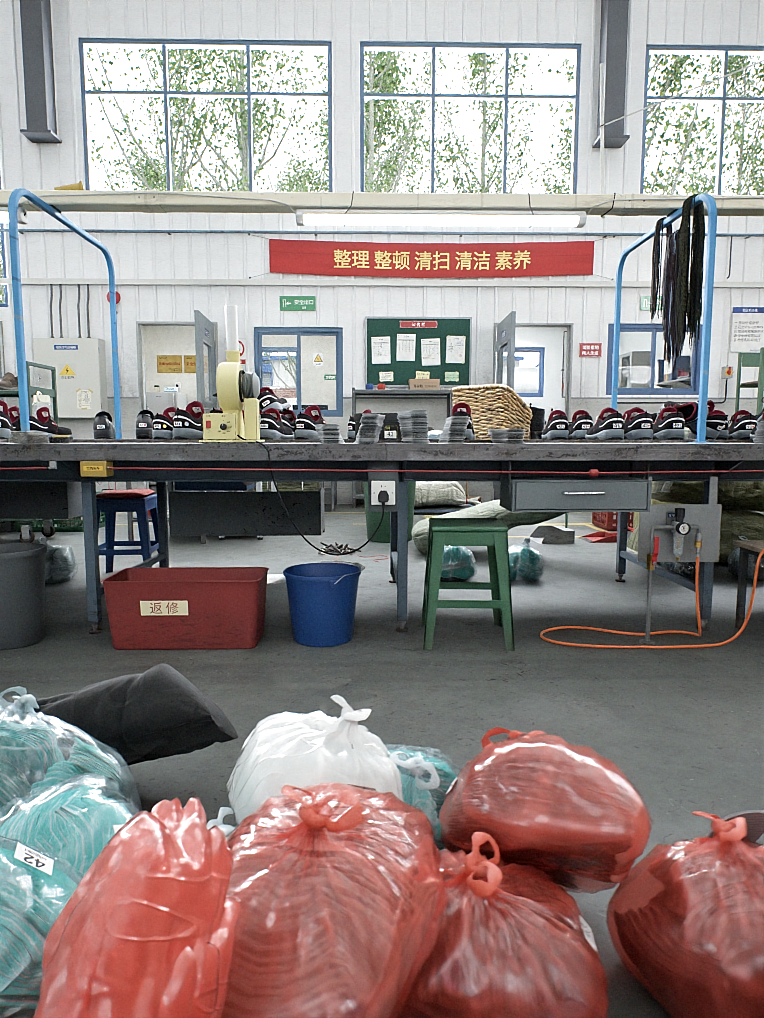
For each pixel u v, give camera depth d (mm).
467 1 7130
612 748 1664
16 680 2126
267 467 2620
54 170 7238
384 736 1730
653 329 7581
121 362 7459
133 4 7070
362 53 7184
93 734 1217
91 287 7380
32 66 6897
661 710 1895
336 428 2331
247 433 2389
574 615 2902
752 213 2809
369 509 2446
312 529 3494
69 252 7335
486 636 2596
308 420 2759
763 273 7487
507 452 2352
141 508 3508
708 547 2532
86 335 7432
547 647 2461
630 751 1648
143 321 7409
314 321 7468
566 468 2643
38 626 2501
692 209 2662
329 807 728
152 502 3670
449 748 1663
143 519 3512
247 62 7180
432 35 7161
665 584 3512
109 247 7337
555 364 11404
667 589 3397
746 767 1568
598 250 7442
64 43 7099
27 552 2415
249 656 2359
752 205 2749
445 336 7484
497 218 2754
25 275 7336
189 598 2396
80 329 7350
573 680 2128
